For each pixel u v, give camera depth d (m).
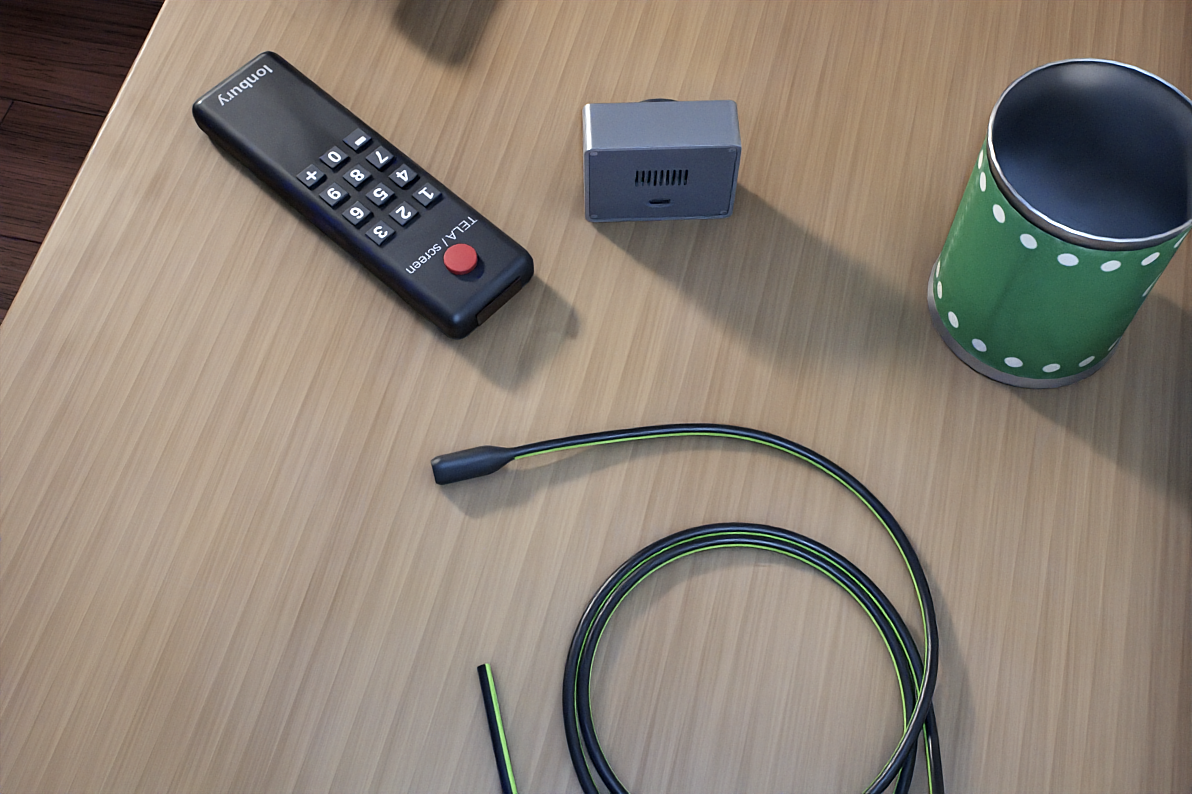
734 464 0.519
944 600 0.494
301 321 0.547
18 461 0.517
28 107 1.614
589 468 0.518
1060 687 0.480
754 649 0.485
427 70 0.609
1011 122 0.500
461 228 0.548
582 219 0.571
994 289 0.497
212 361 0.538
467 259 0.538
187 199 0.574
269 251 0.562
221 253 0.562
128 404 0.529
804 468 0.519
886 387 0.535
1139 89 0.487
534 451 0.514
